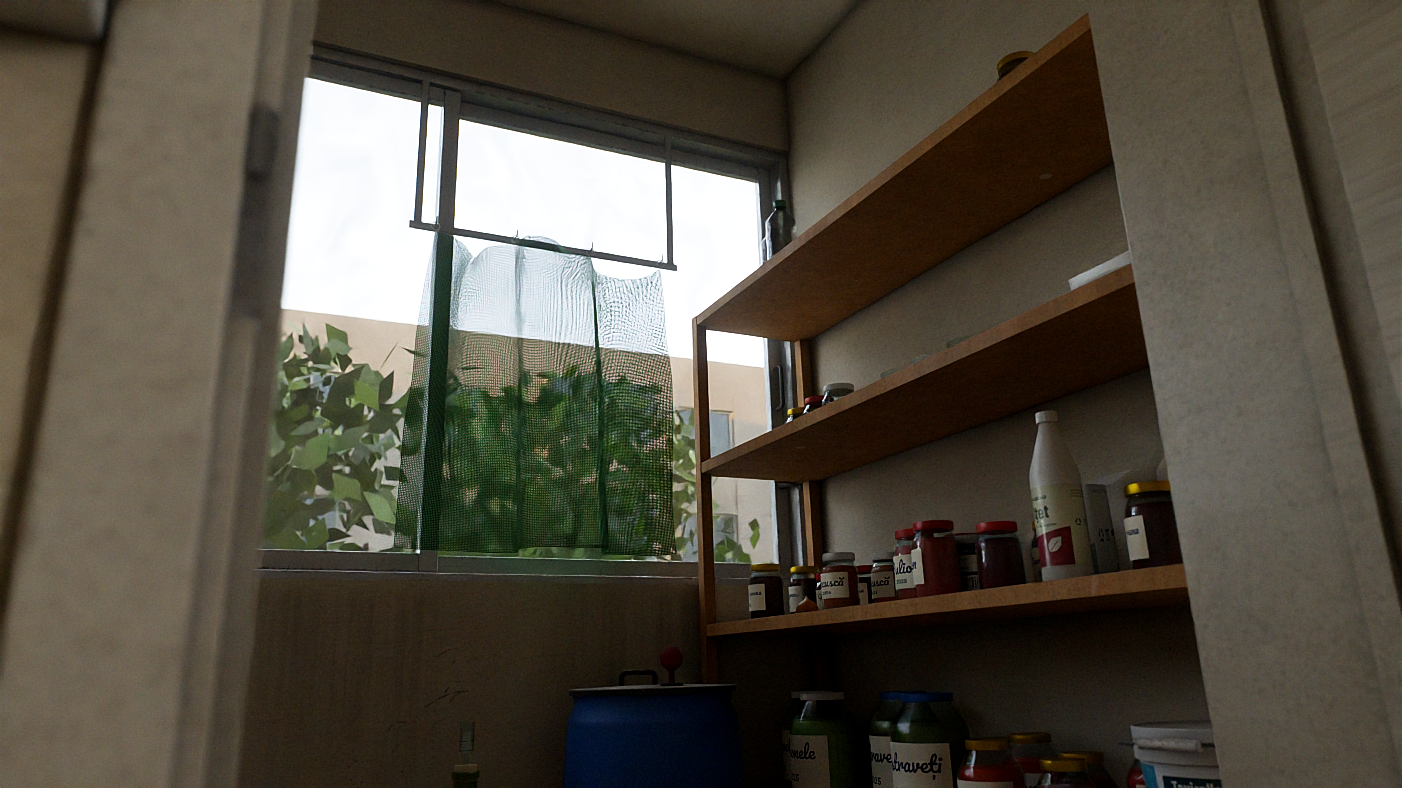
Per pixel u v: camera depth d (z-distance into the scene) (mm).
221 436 408
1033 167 1785
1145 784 1303
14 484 372
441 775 2019
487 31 2569
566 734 2153
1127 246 1739
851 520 2432
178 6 440
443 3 2533
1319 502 883
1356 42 847
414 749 2010
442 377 2287
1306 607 885
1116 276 1309
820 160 2750
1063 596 1336
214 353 406
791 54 2865
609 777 1839
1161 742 1214
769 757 2349
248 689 1909
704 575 2352
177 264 409
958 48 2235
